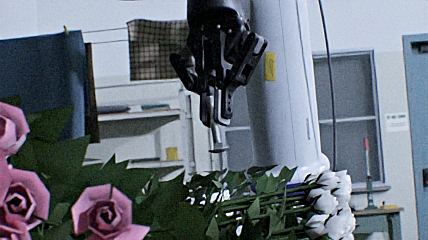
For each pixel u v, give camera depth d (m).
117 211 0.792
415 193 8.713
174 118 8.943
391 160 8.751
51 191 0.864
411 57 8.767
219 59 1.303
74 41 4.711
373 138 8.879
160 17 9.038
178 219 0.899
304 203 1.569
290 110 2.101
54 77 4.723
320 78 8.966
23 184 0.835
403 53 8.789
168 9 9.034
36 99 4.723
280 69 2.076
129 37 4.699
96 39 9.091
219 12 1.314
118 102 9.032
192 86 1.324
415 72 8.937
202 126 8.945
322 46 8.869
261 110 2.115
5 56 4.751
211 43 1.325
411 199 8.714
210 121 1.298
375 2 8.839
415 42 8.836
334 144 2.129
